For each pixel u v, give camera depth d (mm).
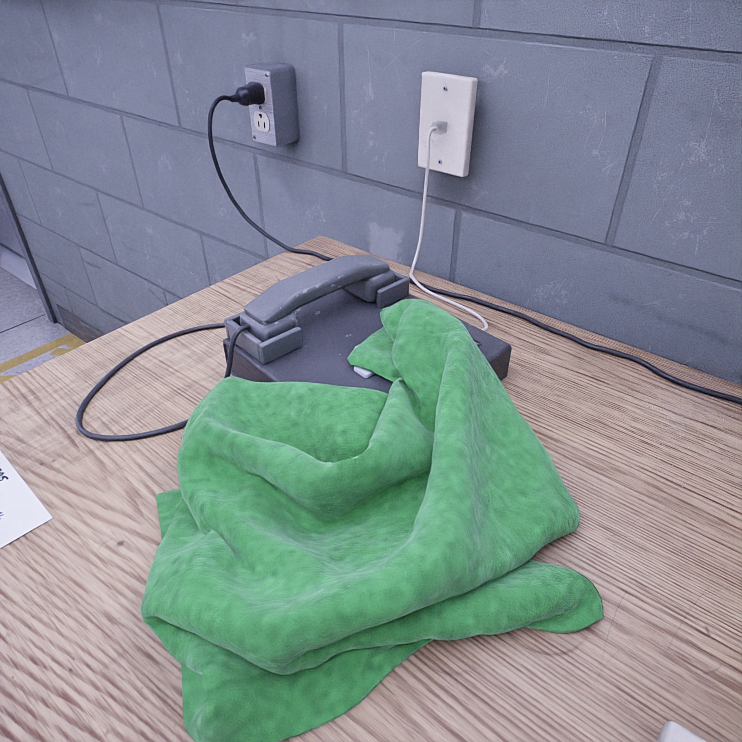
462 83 653
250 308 532
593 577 402
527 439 455
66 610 380
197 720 315
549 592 367
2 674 347
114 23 1054
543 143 661
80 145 1347
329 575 347
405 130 769
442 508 363
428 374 468
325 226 953
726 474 480
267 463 403
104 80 1160
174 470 481
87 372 588
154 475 476
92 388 561
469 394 435
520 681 345
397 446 399
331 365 524
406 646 358
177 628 351
